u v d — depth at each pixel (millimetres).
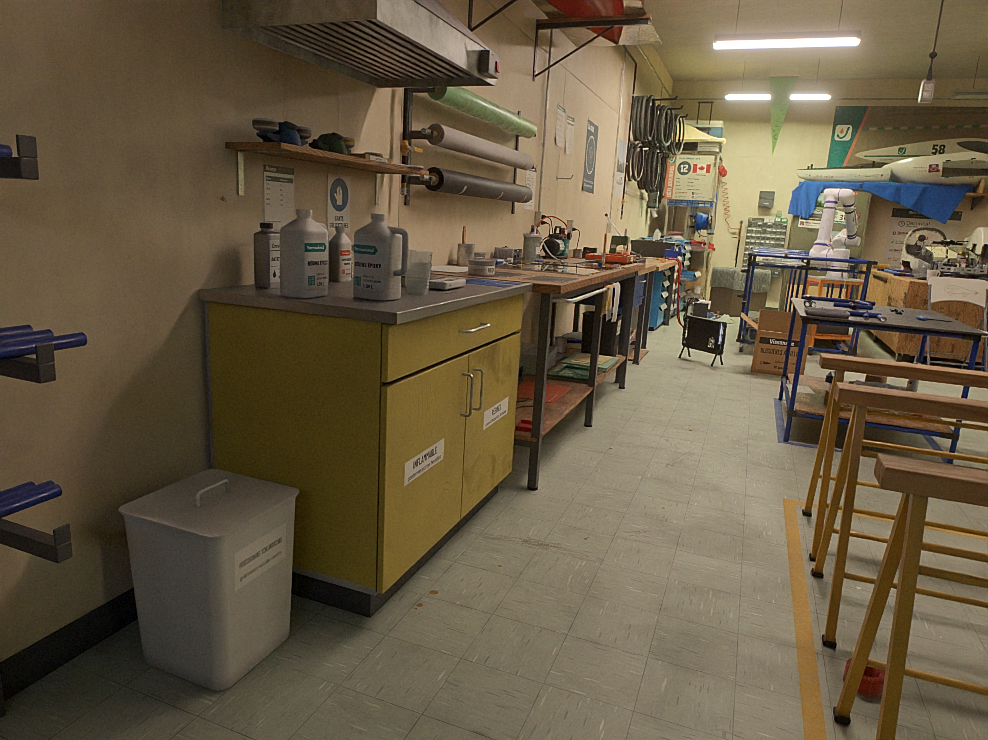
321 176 2369
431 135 2847
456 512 2312
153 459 1839
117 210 1632
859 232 8910
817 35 5859
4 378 1431
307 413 1845
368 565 1866
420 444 1969
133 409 1755
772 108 7794
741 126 9663
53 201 1479
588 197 6026
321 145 2139
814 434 3979
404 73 2566
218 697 1576
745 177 9770
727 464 3378
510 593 2096
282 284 1832
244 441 1950
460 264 3409
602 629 1935
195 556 1509
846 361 2420
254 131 2031
